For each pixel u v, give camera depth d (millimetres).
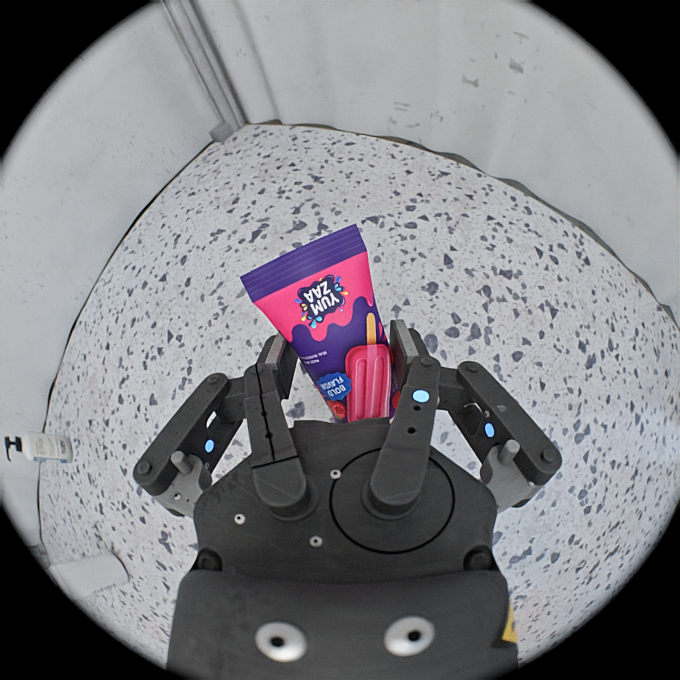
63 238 265
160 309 317
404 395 80
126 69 160
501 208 291
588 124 130
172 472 64
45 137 114
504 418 71
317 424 80
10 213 119
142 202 415
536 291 250
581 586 100
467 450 214
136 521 222
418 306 265
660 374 170
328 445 72
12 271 171
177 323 304
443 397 99
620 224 202
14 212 128
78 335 348
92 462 258
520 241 272
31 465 241
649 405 165
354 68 250
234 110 411
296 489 51
